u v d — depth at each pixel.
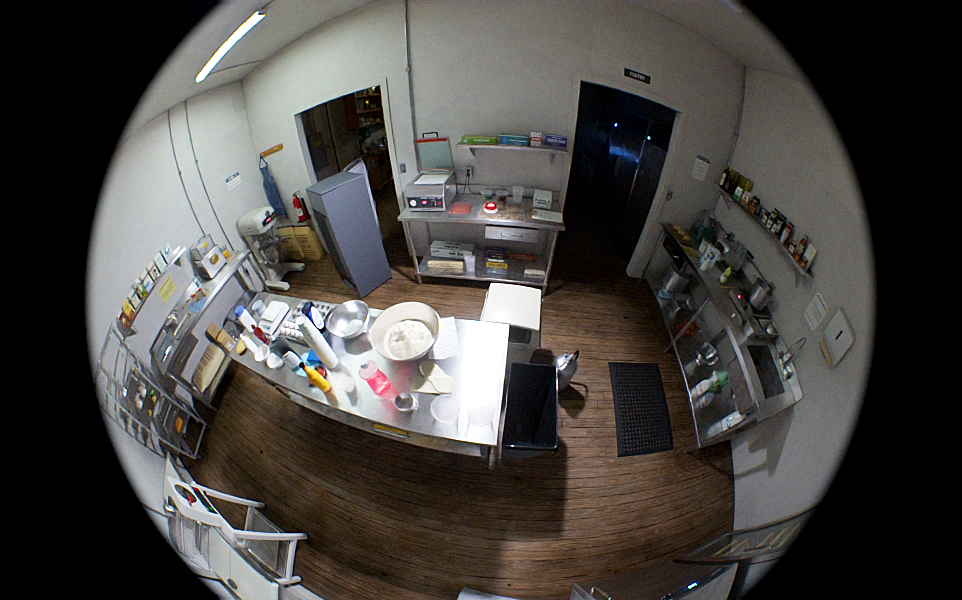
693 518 0.870
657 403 1.703
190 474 0.719
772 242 1.037
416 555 0.982
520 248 2.919
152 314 0.846
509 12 1.040
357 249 2.292
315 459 1.402
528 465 1.486
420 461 1.507
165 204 0.842
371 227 2.314
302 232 2.887
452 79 1.613
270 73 1.245
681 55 0.862
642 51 1.024
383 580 0.782
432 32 1.239
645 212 2.516
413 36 1.263
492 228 2.113
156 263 0.850
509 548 1.043
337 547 0.909
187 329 1.136
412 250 2.437
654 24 0.724
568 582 0.780
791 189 0.643
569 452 1.530
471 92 1.701
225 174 1.685
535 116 1.799
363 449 1.531
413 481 1.394
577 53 1.252
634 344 2.176
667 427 1.527
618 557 0.850
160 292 0.978
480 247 2.995
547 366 1.398
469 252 2.703
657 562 0.696
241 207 2.150
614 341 2.217
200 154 1.134
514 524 1.175
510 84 1.603
